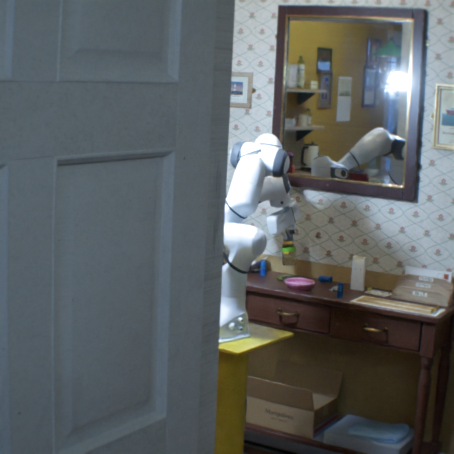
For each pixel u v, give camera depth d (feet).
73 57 4.990
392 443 12.086
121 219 5.494
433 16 11.995
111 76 5.244
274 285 12.697
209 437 6.853
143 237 5.697
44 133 4.826
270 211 13.606
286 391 12.635
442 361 12.239
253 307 12.727
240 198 10.576
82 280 5.261
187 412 6.321
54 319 5.064
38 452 5.070
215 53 6.288
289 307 12.439
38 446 5.065
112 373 5.595
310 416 12.596
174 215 5.915
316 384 13.368
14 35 4.530
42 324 4.993
